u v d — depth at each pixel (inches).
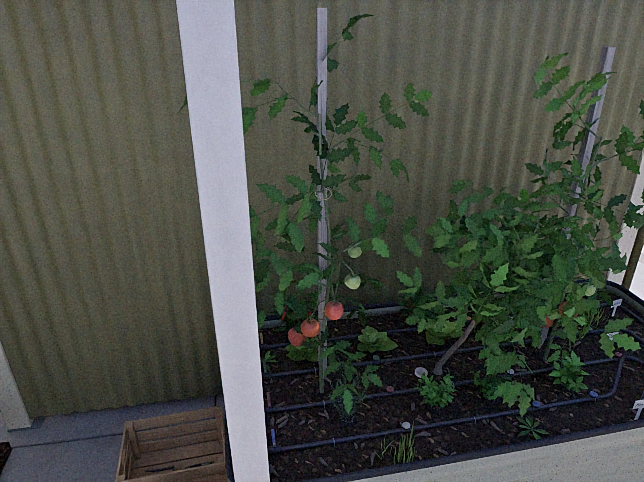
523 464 55.78
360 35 67.40
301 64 67.75
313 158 74.24
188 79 30.84
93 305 77.72
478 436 57.22
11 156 65.74
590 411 60.42
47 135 65.30
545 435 57.15
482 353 55.46
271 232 78.25
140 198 71.86
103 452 80.55
